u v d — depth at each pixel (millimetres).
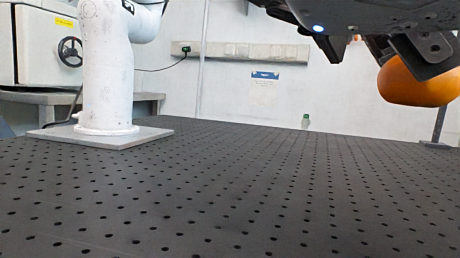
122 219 275
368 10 123
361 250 252
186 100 1771
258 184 401
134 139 576
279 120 1635
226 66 1669
